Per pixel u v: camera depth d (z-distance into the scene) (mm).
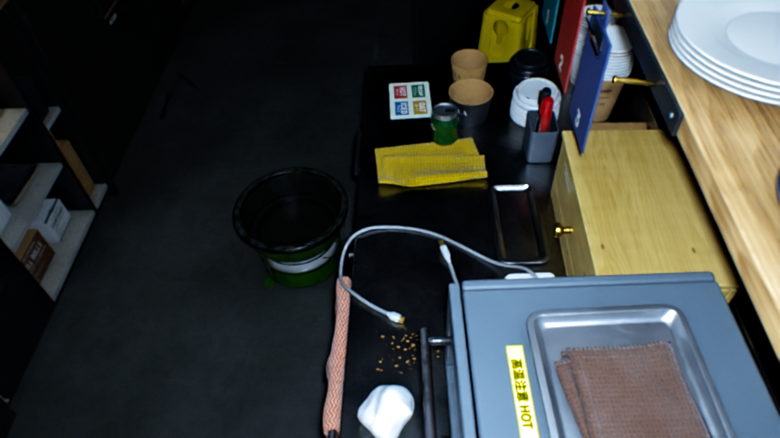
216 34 3143
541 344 589
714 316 606
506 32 1562
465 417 551
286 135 2573
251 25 3188
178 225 2253
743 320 784
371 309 904
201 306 2004
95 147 2183
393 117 1204
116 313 2001
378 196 1060
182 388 1809
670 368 555
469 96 1210
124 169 2475
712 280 638
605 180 862
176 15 2938
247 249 2160
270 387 1799
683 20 551
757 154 476
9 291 1702
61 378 1849
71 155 2125
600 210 824
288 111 2683
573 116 777
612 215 817
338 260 2072
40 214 2045
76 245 2077
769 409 540
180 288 2058
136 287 2069
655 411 530
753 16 566
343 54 2966
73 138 2106
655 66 564
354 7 3265
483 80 1249
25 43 1818
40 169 1988
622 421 524
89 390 1818
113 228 2257
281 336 1914
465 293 638
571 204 891
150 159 2509
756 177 460
